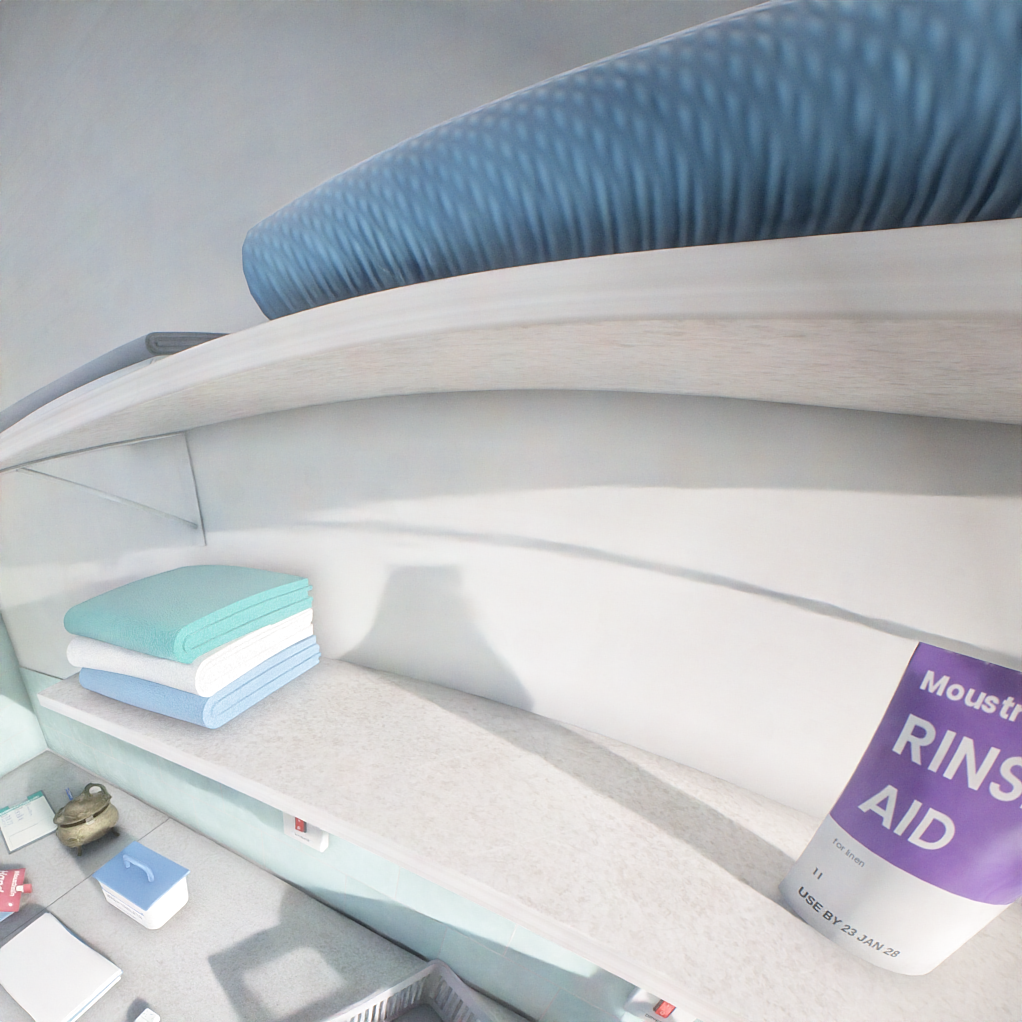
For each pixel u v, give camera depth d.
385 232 0.120
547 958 0.602
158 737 0.574
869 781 0.160
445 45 0.141
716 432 0.206
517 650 0.449
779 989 0.193
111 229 0.434
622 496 0.290
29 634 1.325
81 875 1.167
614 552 0.322
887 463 0.130
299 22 0.171
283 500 0.558
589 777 0.377
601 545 0.327
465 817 0.379
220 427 0.551
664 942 0.247
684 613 0.298
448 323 0.125
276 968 0.873
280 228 0.144
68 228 0.466
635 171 0.059
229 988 0.863
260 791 0.475
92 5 0.219
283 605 0.563
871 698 0.197
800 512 0.188
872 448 0.133
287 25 0.177
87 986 0.886
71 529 0.915
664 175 0.055
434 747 0.457
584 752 0.403
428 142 0.088
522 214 0.088
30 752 1.645
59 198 0.436
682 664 0.320
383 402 0.396
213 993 0.863
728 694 0.296
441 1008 0.718
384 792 0.423
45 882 1.174
